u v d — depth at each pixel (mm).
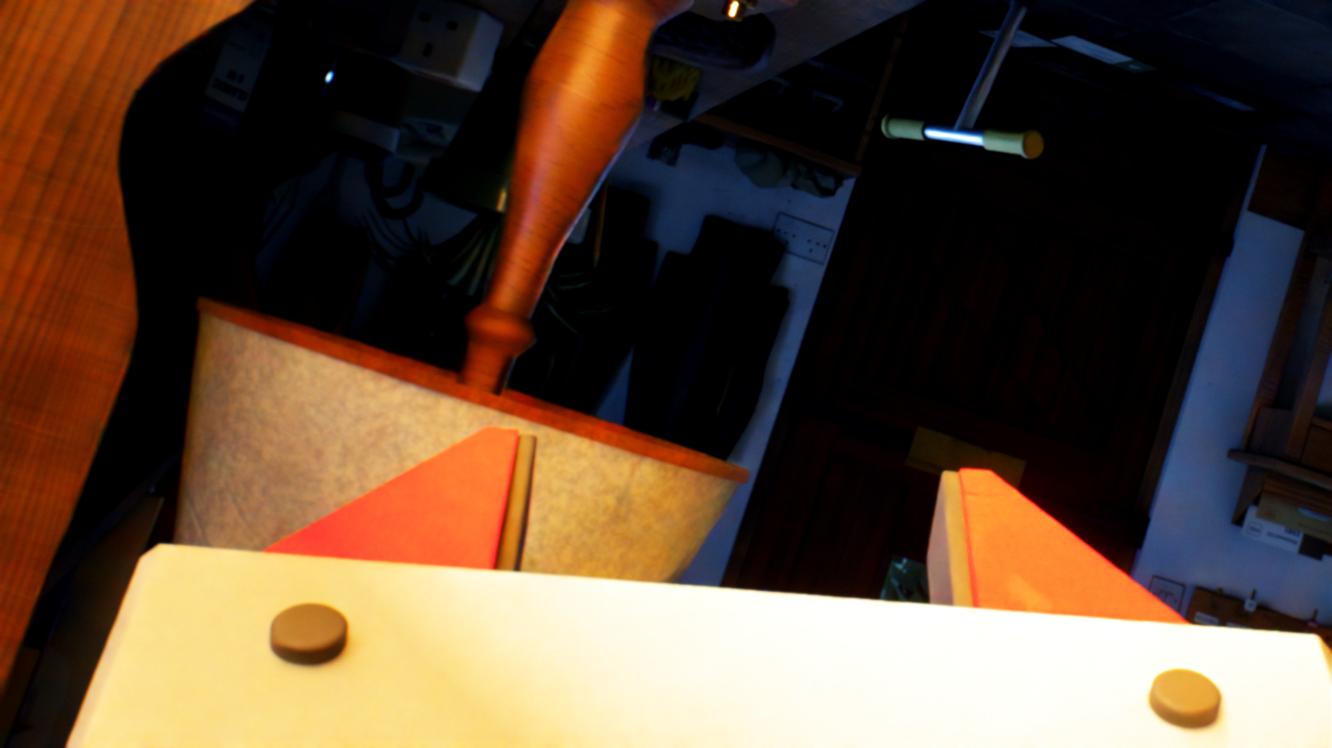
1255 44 5455
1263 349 6568
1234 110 6249
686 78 1710
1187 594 6447
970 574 264
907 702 209
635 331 6094
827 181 6030
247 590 208
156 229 2581
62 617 1767
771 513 6206
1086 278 6510
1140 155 6583
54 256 1105
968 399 6393
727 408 6094
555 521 1118
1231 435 6521
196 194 2595
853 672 212
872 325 6323
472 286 2169
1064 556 266
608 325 6028
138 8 1125
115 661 197
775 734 203
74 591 1771
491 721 198
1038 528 271
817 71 6004
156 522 2553
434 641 206
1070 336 6483
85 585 1773
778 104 6251
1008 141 3244
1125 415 6479
